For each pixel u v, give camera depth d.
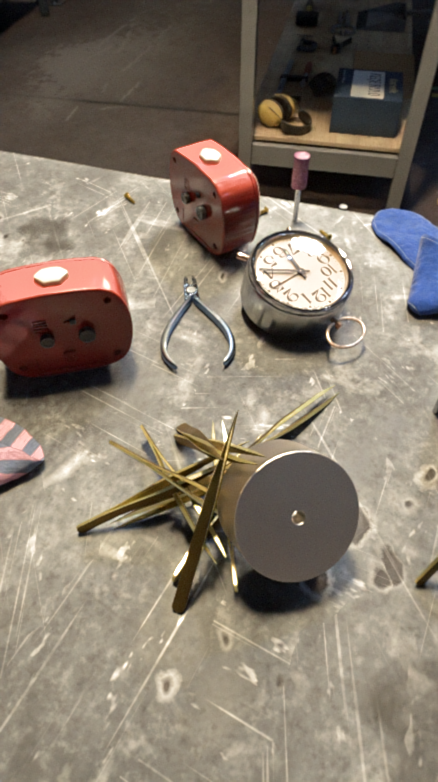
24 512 0.432
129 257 0.633
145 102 2.723
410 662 0.361
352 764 0.327
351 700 0.348
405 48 2.477
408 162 1.895
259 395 0.503
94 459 0.462
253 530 0.356
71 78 2.911
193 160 0.580
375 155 1.917
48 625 0.378
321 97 2.171
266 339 0.548
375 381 0.513
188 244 0.647
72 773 0.325
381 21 2.682
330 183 2.242
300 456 0.358
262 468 0.353
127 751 0.332
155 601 0.388
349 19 2.669
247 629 0.375
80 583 0.396
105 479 0.450
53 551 0.411
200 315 0.571
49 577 0.399
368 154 1.922
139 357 0.534
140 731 0.338
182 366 0.527
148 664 0.362
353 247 0.641
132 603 0.387
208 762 0.328
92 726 0.340
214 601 0.387
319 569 0.370
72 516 0.429
